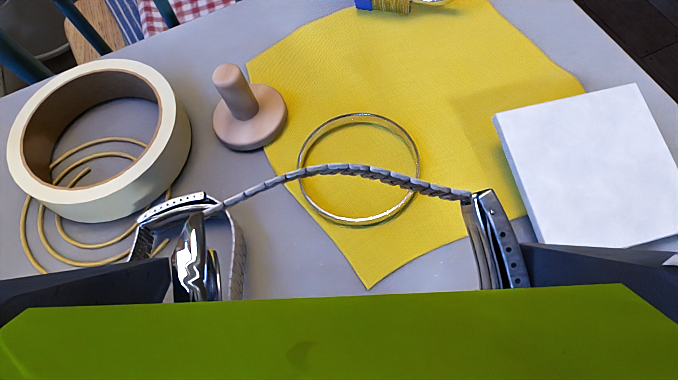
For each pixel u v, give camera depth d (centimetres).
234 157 27.8
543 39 30.0
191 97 29.9
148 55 31.8
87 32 41.7
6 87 117.8
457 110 28.0
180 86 30.4
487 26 30.7
